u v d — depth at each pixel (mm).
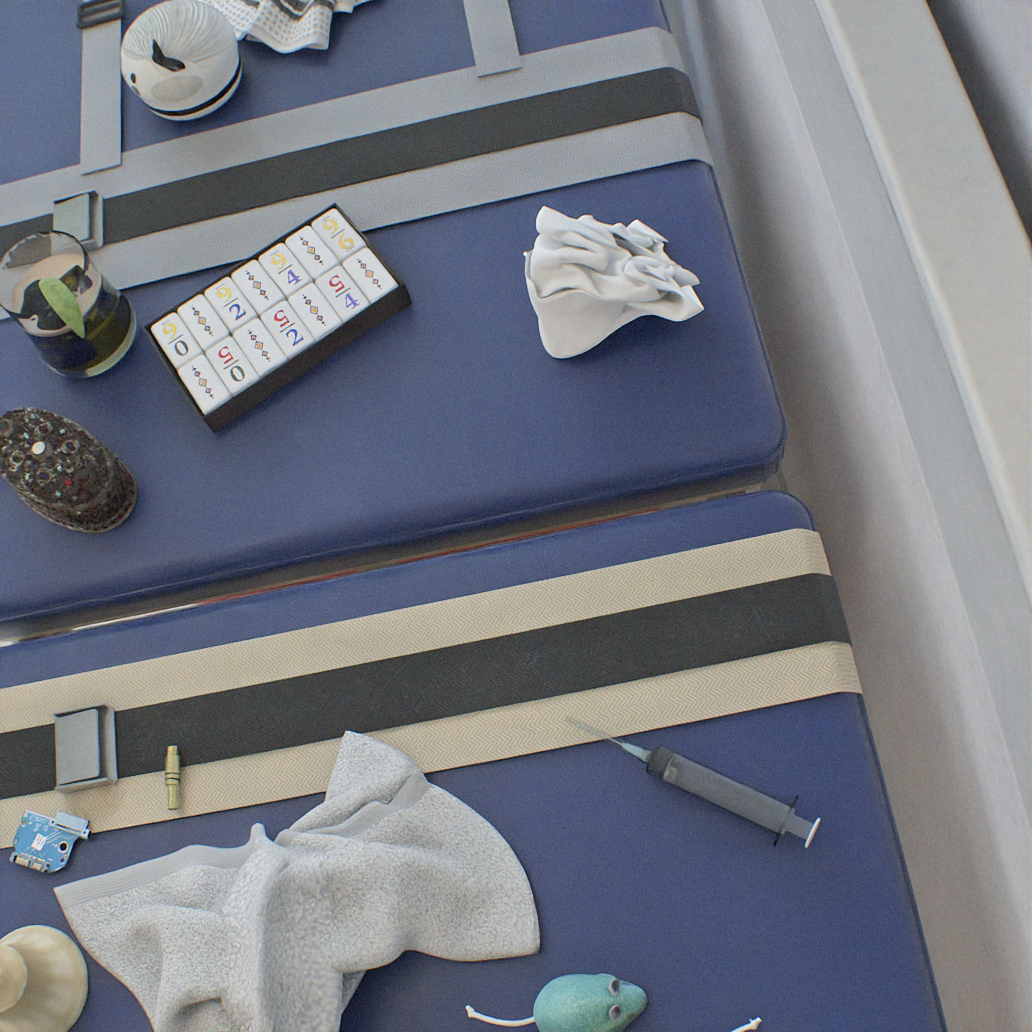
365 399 1030
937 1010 802
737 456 971
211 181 1140
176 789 914
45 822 926
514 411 1006
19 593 1012
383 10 1199
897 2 571
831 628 898
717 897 841
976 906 978
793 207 1148
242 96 1184
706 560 931
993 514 488
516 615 937
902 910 823
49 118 1212
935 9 628
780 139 1135
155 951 872
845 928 821
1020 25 523
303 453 1019
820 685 883
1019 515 468
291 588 991
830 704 880
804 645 894
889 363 608
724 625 908
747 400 982
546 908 854
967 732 902
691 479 979
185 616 983
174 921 844
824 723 876
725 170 1535
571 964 838
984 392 489
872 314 621
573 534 963
